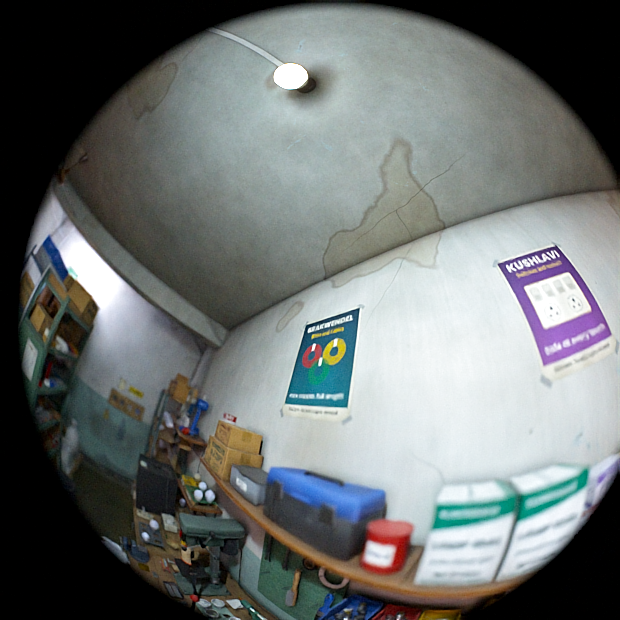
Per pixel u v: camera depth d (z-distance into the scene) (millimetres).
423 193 713
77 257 797
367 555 181
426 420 461
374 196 784
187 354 2483
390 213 842
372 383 646
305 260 1188
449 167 567
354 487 378
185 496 578
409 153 571
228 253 1200
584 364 189
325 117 488
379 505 320
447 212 754
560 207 352
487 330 474
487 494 168
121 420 1238
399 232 920
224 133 515
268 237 1067
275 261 1225
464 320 546
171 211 879
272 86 339
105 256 920
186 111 330
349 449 546
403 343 658
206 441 1152
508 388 351
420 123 439
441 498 212
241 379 1287
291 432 731
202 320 1966
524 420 276
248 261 1249
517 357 370
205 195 814
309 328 1082
